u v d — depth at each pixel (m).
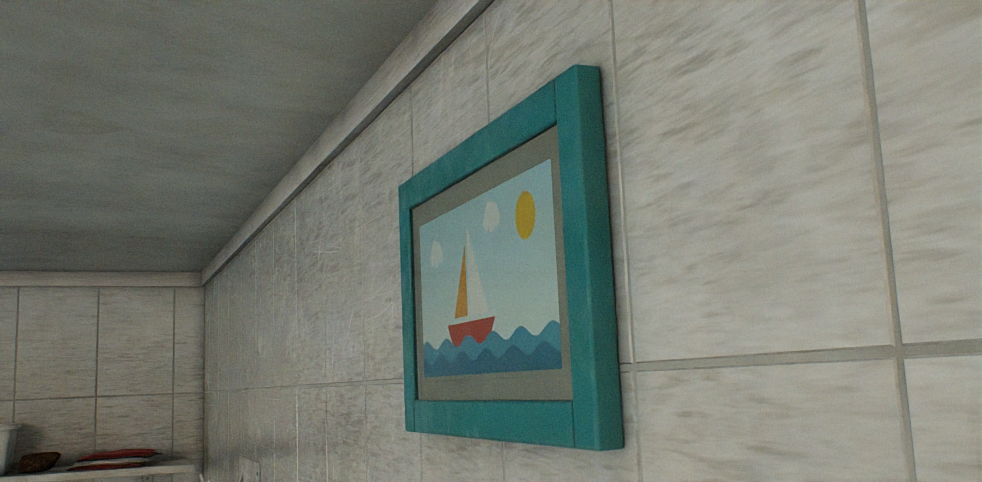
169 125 1.239
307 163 1.395
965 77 0.353
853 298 0.402
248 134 1.298
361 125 1.133
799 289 0.433
